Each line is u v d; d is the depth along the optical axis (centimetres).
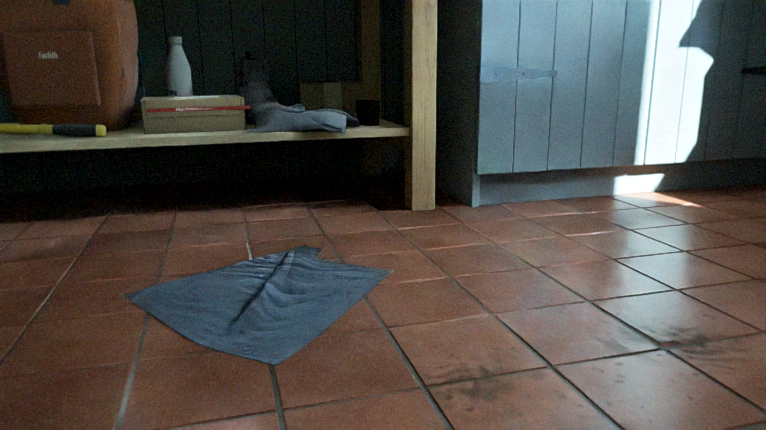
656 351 71.5
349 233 122.7
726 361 68.5
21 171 166.5
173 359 70.2
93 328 78.9
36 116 130.7
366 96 180.5
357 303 86.3
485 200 146.5
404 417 58.2
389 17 184.2
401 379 65.2
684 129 152.8
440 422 57.3
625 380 64.6
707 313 81.6
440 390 62.9
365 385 64.1
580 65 140.3
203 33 170.8
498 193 147.0
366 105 140.4
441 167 161.6
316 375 66.2
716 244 112.7
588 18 137.9
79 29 126.2
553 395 61.8
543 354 70.5
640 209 140.5
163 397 62.1
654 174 158.5
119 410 60.2
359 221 132.2
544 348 72.0
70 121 132.3
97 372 67.4
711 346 72.1
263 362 69.2
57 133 122.4
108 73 130.2
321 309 84.0
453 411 59.1
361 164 188.6
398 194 159.7
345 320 80.6
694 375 65.4
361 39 176.2
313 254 107.1
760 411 58.9
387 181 178.0
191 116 130.5
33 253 111.5
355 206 146.4
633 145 149.7
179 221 133.7
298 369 67.6
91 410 59.9
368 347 72.7
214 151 179.5
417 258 106.3
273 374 67.0
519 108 138.6
